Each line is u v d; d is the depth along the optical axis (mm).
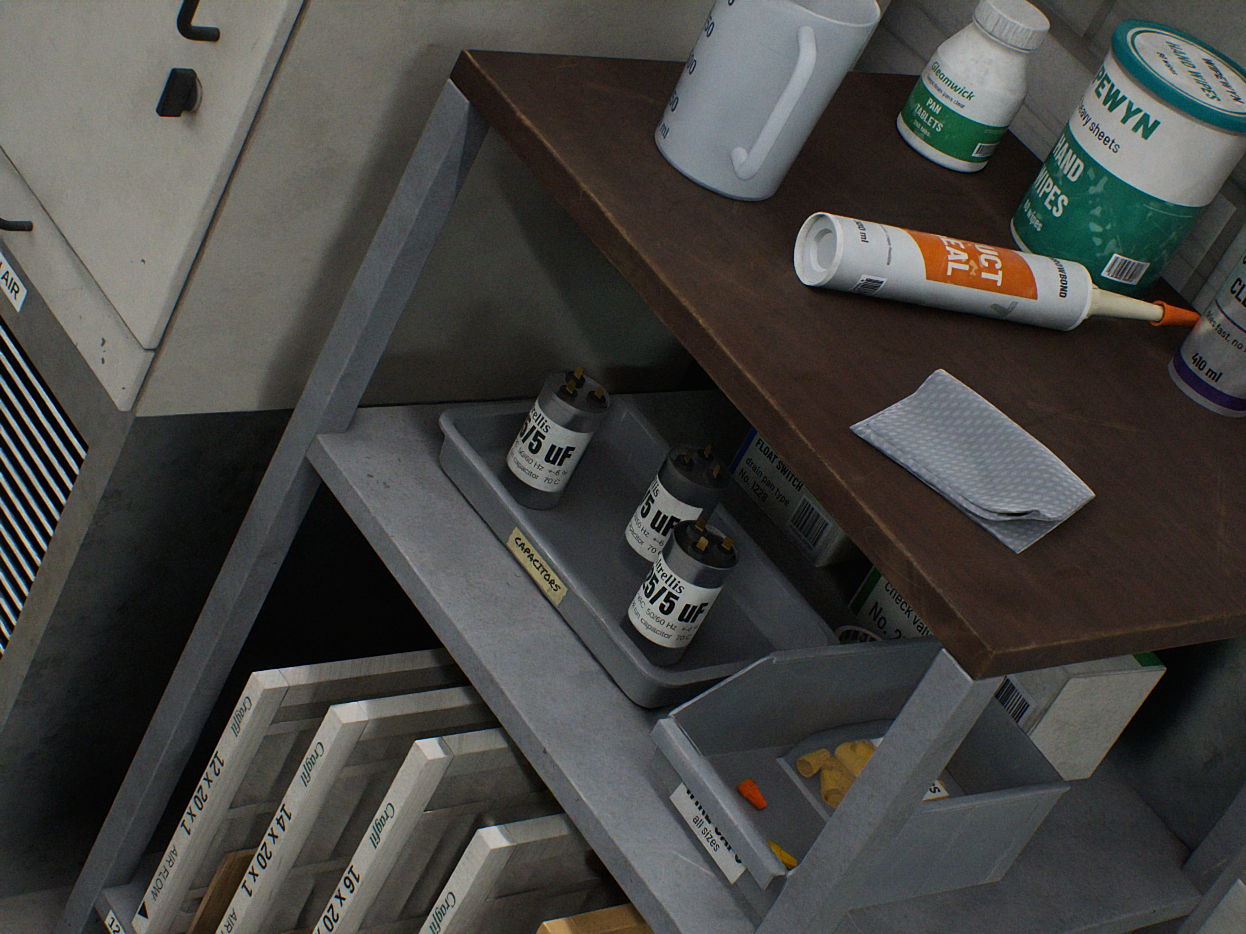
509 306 2214
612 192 1821
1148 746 2131
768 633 2085
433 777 2001
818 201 1944
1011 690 2037
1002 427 1752
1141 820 2111
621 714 1937
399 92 1974
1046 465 1734
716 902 1821
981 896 1950
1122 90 1944
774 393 1702
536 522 2072
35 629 2178
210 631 2159
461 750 2004
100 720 2289
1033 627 1615
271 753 2214
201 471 2141
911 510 1661
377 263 1976
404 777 2002
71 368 2117
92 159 2048
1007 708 2040
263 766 2222
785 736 1975
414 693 2275
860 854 1665
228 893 2284
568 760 1872
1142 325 2013
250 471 2174
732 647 2053
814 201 1941
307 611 2346
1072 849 2042
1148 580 1718
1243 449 1922
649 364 2377
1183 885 2067
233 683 2358
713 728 1913
